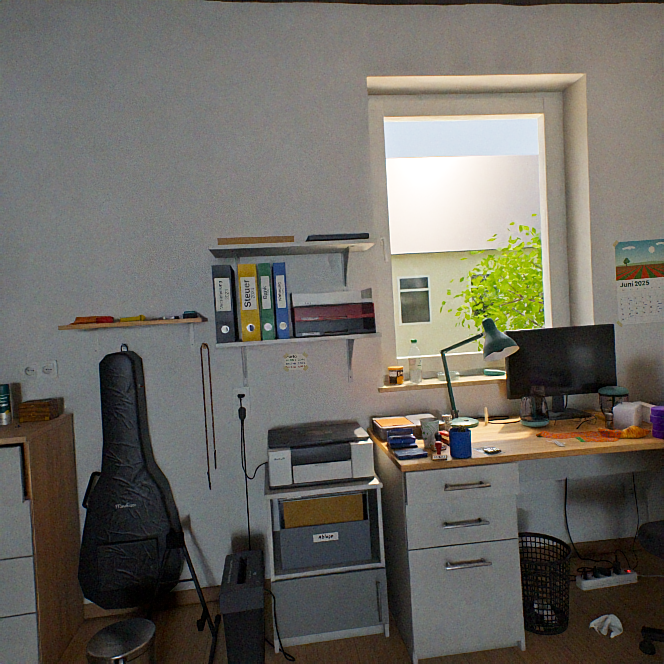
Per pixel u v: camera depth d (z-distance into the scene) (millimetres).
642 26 2657
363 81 2486
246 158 2425
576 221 2761
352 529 2102
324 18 2454
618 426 2208
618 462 2577
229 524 2462
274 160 2442
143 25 2353
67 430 2284
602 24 2630
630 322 2694
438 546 1913
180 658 2051
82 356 2357
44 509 2024
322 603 2039
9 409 2178
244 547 2474
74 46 2320
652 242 2697
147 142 2368
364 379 2526
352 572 2054
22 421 2185
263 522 2482
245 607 1889
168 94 2374
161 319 2235
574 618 2160
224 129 2409
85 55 2326
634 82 2660
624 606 2230
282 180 2449
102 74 2337
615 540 2699
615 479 2708
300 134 2454
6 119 2293
